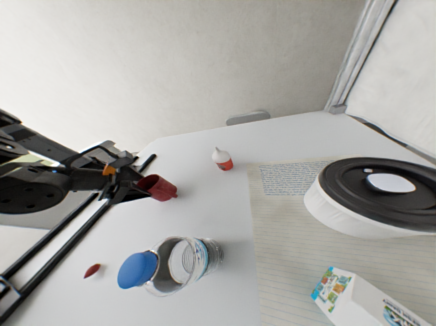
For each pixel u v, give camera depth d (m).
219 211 0.306
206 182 0.399
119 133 2.267
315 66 1.047
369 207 0.138
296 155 0.380
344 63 0.402
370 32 0.331
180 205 0.356
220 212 0.303
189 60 1.146
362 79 0.393
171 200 0.381
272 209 0.273
